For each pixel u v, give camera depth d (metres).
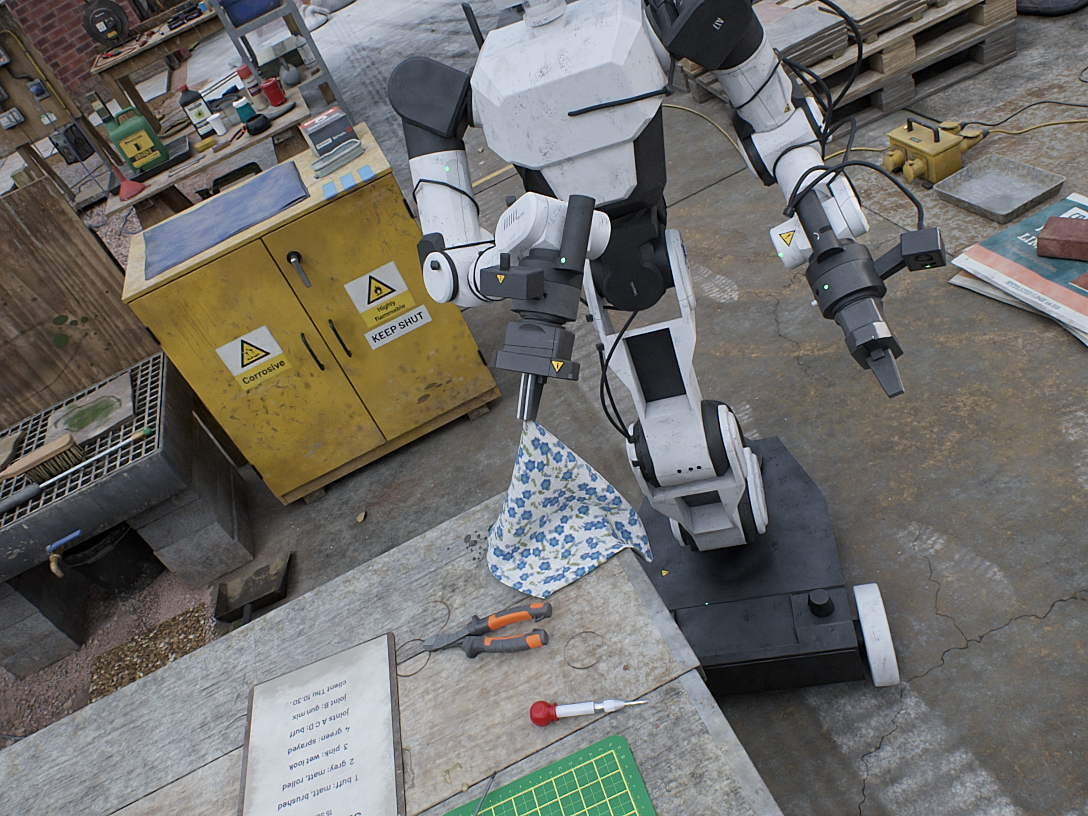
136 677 2.641
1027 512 2.010
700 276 3.164
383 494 2.880
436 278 1.369
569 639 1.166
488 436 2.912
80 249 2.730
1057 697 1.695
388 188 2.472
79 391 2.960
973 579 1.935
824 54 3.388
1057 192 2.784
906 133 3.112
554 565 1.266
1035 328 2.415
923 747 1.713
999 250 2.601
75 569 2.855
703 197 3.571
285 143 4.225
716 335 2.882
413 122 1.341
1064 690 1.700
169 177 4.149
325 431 2.811
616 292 1.513
